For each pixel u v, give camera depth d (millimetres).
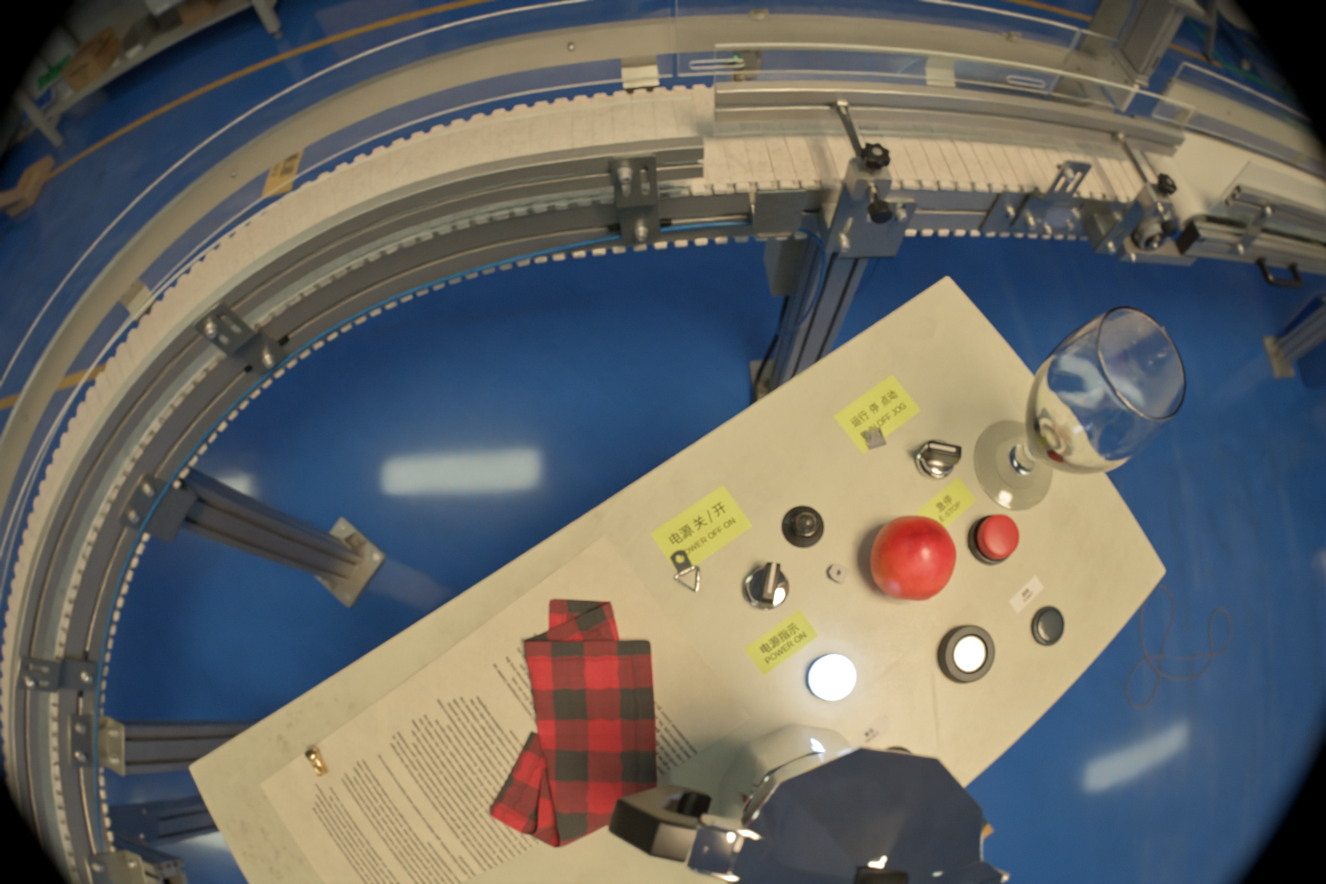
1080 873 1105
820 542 432
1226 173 729
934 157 718
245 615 1414
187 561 1463
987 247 1657
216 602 1426
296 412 1584
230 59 2219
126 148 2103
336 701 409
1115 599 401
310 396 1596
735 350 1578
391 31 2117
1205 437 1445
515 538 1457
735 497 445
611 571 431
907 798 216
